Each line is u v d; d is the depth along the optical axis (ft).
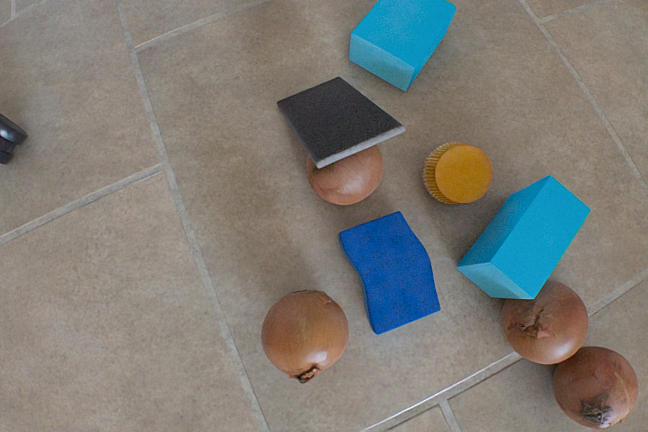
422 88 1.312
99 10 1.409
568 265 1.151
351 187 1.022
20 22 1.406
